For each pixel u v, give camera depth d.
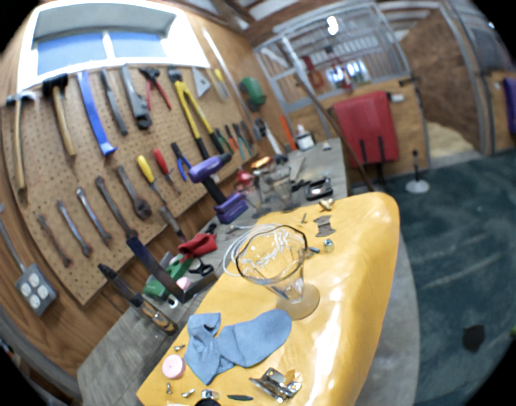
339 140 1.080
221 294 0.334
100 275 0.347
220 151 0.865
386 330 0.627
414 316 0.581
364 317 0.203
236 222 0.642
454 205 0.944
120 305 0.383
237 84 1.255
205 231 0.662
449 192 1.089
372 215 0.346
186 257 0.483
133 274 0.457
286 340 0.196
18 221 0.155
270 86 1.928
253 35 1.653
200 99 0.840
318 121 1.986
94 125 0.377
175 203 0.636
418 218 1.150
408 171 1.690
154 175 0.576
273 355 0.180
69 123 0.303
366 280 0.244
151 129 0.582
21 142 0.152
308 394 0.110
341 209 0.419
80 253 0.312
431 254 0.815
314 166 0.820
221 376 0.166
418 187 1.404
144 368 0.189
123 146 0.480
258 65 1.779
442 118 1.889
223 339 0.209
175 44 0.915
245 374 0.163
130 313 0.367
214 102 0.936
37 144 0.209
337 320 0.189
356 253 0.278
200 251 0.516
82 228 0.333
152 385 0.152
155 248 0.551
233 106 1.099
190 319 0.280
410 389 0.236
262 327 0.230
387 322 0.665
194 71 0.801
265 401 0.117
